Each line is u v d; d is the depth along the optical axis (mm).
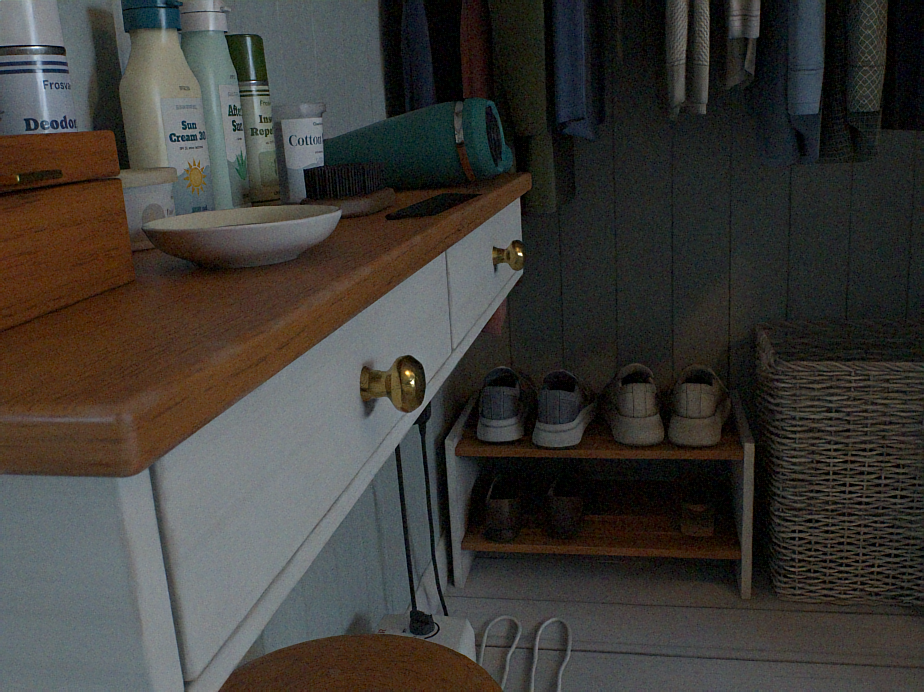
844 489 1517
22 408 251
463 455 1653
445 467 1770
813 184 1730
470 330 795
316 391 417
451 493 1678
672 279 1831
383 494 1355
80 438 248
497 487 1909
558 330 1901
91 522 269
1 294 350
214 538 317
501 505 1678
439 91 1492
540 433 1624
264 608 363
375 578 1311
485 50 1313
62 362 297
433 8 1433
